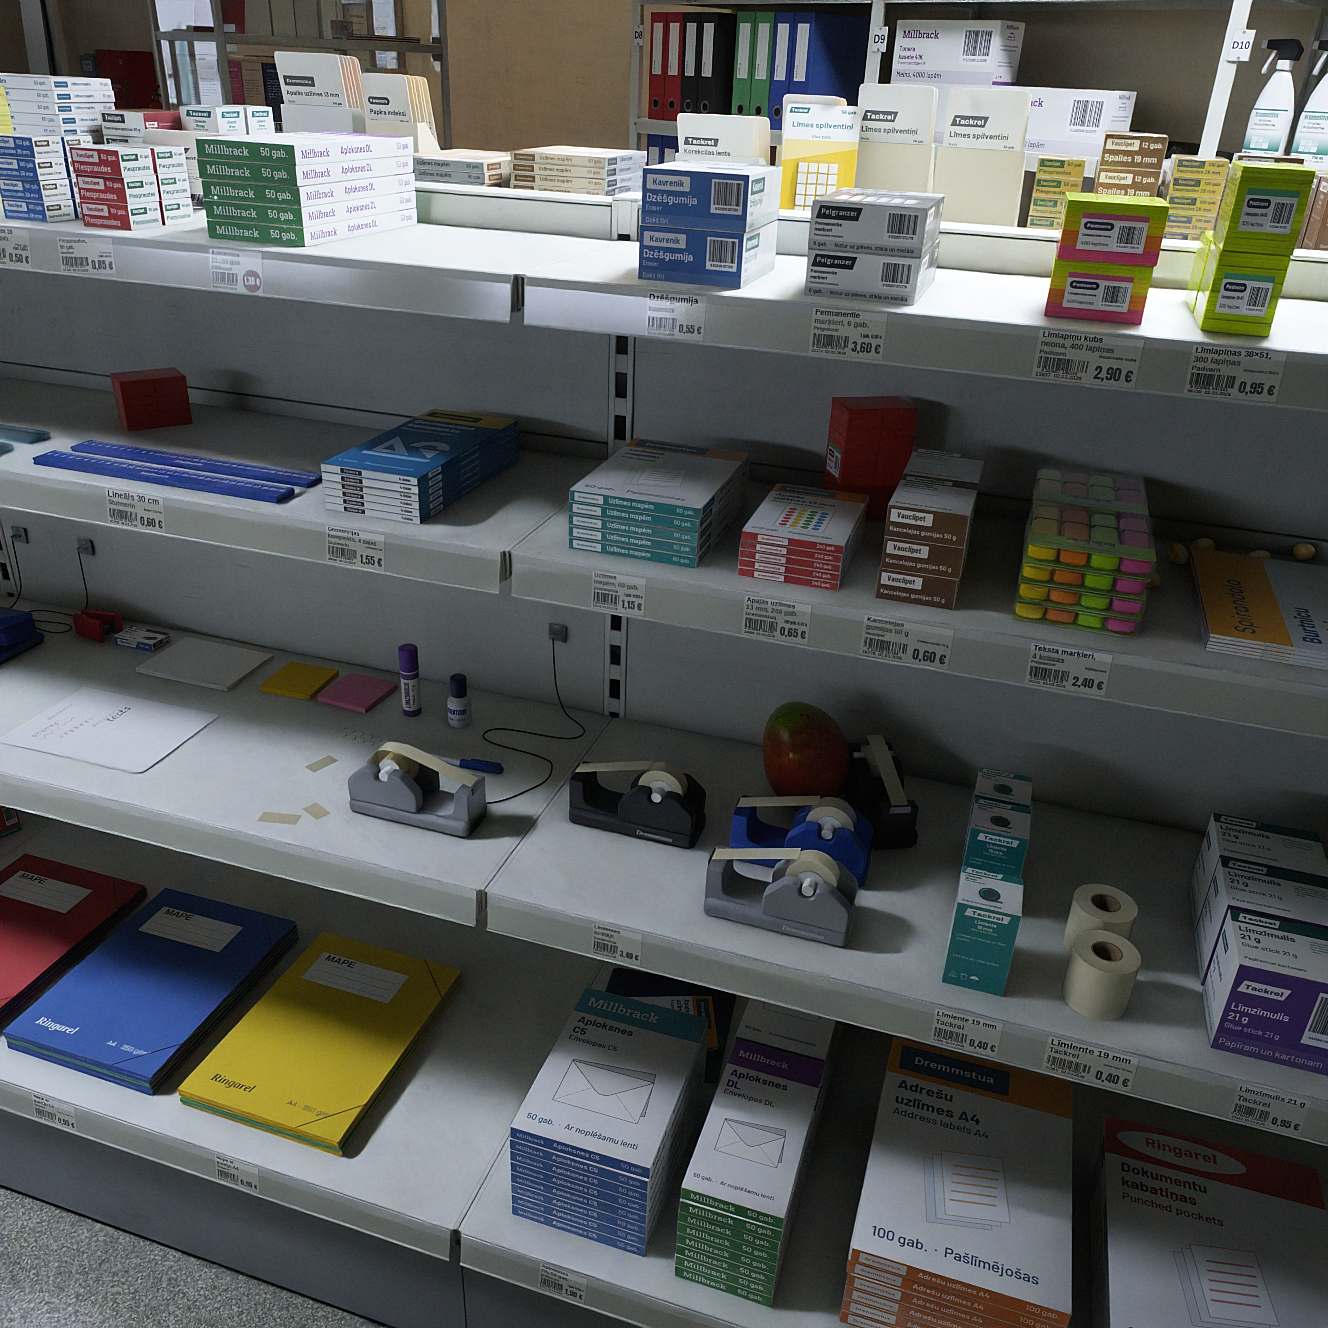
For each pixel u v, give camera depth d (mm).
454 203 1290
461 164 1378
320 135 1204
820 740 1282
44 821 1945
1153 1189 1284
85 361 1541
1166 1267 1199
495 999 1619
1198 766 1306
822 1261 1281
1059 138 2929
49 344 1548
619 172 1415
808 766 1281
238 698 1525
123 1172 1478
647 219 992
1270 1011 1002
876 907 1194
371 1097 1430
